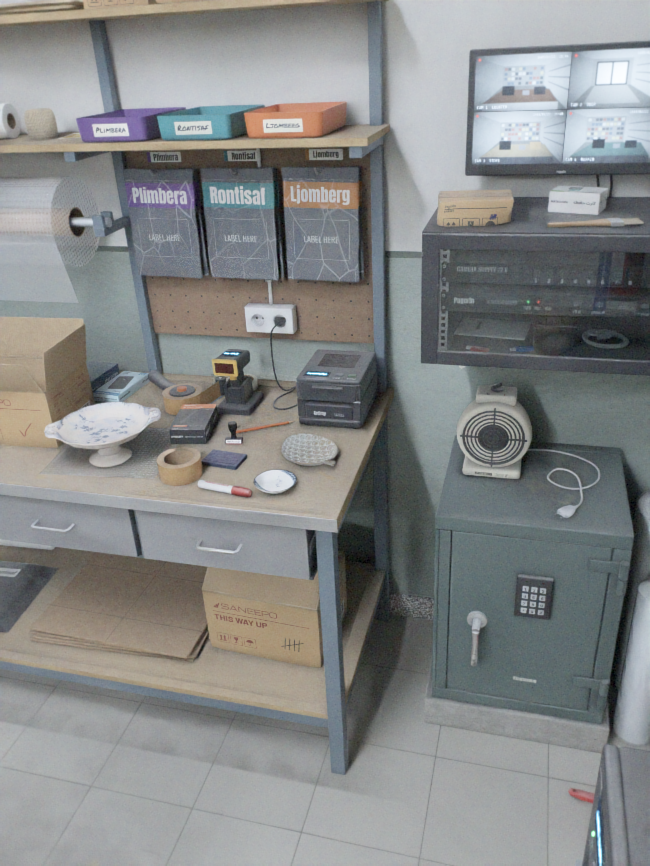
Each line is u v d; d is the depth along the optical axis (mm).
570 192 1663
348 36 1808
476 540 1859
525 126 1715
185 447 1836
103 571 2482
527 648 1975
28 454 1947
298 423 2027
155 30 1916
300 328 2175
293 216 1966
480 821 1907
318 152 1930
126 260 2243
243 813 1960
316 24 1814
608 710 2195
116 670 2135
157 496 1733
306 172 1907
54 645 2237
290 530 1678
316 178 1907
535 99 1685
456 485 1973
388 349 2158
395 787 2005
